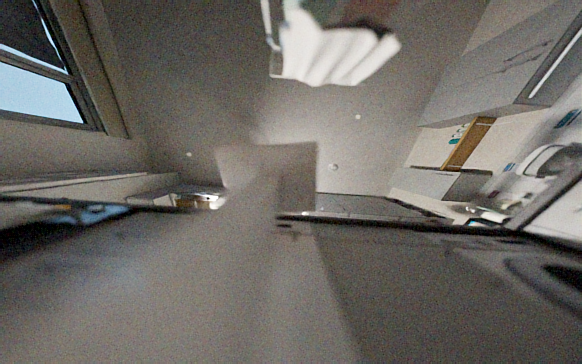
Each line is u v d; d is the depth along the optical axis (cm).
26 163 104.1
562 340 26.7
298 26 40.7
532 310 32.2
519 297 35.4
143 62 152.1
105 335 5.0
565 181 59.4
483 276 41.6
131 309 5.9
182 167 206.7
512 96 92.3
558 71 84.4
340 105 169.8
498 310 31.6
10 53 100.4
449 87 130.6
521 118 104.7
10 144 97.2
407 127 180.7
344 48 45.5
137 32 141.4
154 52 148.3
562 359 23.9
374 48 46.3
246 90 163.3
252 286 8.9
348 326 26.6
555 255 57.0
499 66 99.9
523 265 44.7
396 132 183.5
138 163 183.3
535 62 85.0
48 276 31.4
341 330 24.8
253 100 167.8
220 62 151.9
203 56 149.7
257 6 133.0
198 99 167.6
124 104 160.1
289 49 49.9
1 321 23.2
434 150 163.8
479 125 119.5
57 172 112.9
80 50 122.1
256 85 161.1
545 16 83.5
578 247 56.7
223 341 5.0
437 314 29.7
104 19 135.6
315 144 47.6
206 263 8.3
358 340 24.3
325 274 36.7
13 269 32.4
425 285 36.8
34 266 30.6
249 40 143.8
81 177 102.8
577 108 84.2
